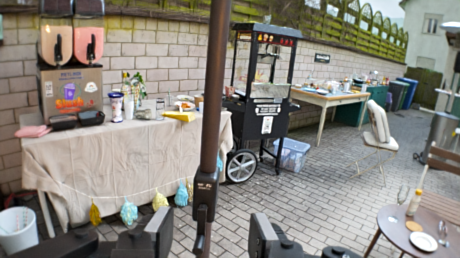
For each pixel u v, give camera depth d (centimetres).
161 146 195.9
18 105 180.7
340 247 9.0
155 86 263.7
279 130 271.7
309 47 424.0
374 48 648.7
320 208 236.0
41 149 136.4
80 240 8.0
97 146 161.5
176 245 176.0
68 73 157.0
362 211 234.5
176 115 200.0
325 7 436.9
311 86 414.3
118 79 234.9
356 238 196.8
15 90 175.9
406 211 140.8
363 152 386.9
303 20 399.3
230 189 255.9
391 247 186.1
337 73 518.6
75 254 7.4
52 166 142.4
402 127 574.0
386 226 129.6
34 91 186.9
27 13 161.1
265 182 274.9
